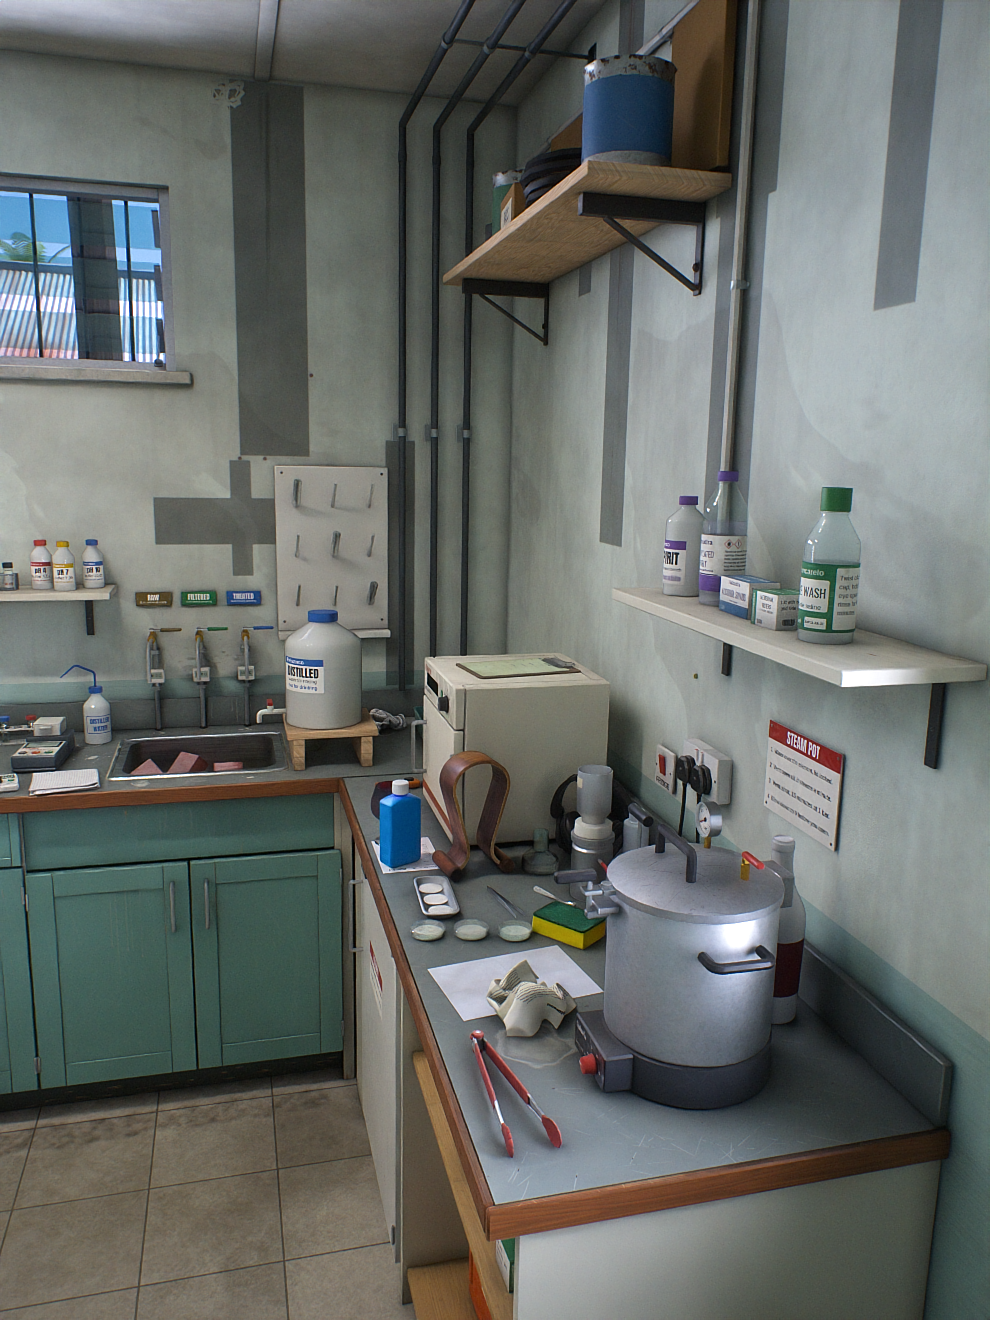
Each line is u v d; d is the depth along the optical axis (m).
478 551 3.264
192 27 2.510
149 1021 2.678
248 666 2.858
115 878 2.579
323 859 2.710
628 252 2.242
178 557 3.033
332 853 2.713
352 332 3.036
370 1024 2.445
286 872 2.691
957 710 1.268
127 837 2.588
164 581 3.036
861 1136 1.285
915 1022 1.366
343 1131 2.655
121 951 2.623
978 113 1.201
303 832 2.704
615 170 1.717
